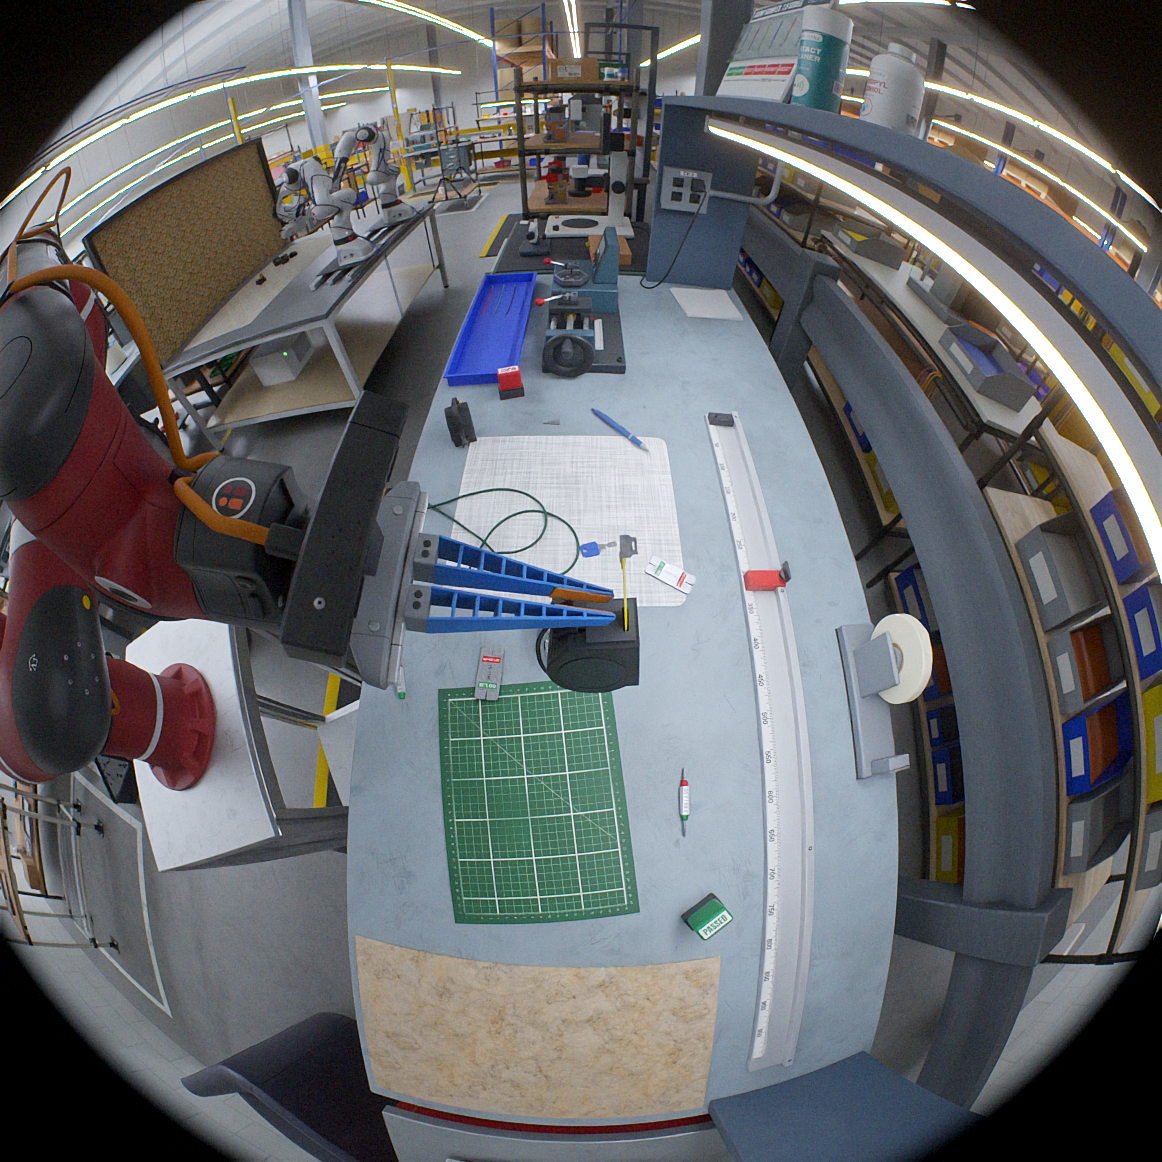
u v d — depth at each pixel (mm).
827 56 153
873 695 468
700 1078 237
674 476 658
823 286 853
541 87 860
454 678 509
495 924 367
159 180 3096
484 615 548
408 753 462
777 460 681
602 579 571
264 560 155
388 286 2381
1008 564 439
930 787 1010
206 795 381
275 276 1690
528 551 592
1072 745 464
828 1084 166
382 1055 243
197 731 407
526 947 354
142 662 462
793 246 971
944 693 1095
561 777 452
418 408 2031
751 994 307
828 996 285
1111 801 308
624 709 492
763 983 306
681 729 480
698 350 831
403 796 437
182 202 958
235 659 489
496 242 3196
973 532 495
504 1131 188
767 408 746
